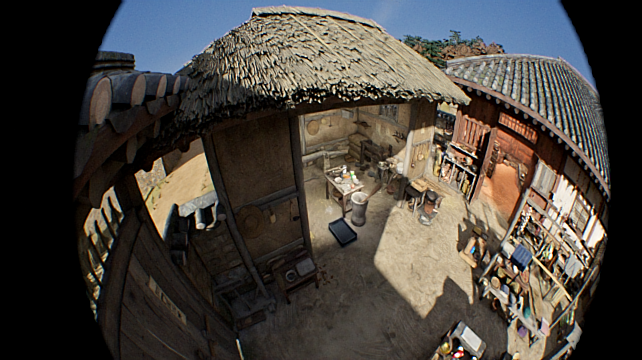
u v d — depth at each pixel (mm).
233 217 1870
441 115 6682
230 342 1503
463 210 4068
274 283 2638
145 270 527
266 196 2051
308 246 2830
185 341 657
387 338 1967
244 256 2141
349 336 2028
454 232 3480
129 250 407
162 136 629
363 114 5979
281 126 1839
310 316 2253
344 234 3559
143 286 441
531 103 1652
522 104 1900
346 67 1405
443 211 4075
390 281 2717
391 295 2512
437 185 3872
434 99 2272
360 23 2874
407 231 3608
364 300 2474
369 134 6013
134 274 381
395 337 1964
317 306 2389
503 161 6992
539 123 2024
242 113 974
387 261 3043
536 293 1521
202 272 1653
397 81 1709
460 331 1403
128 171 462
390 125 5071
